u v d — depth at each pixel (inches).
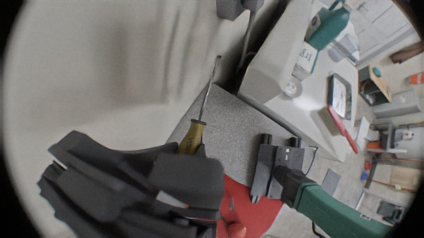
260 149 12.50
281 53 9.37
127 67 4.68
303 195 5.28
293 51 9.59
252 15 7.75
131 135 7.67
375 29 20.12
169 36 5.91
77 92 2.79
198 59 10.66
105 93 4.18
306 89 15.11
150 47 5.25
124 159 2.05
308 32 15.48
